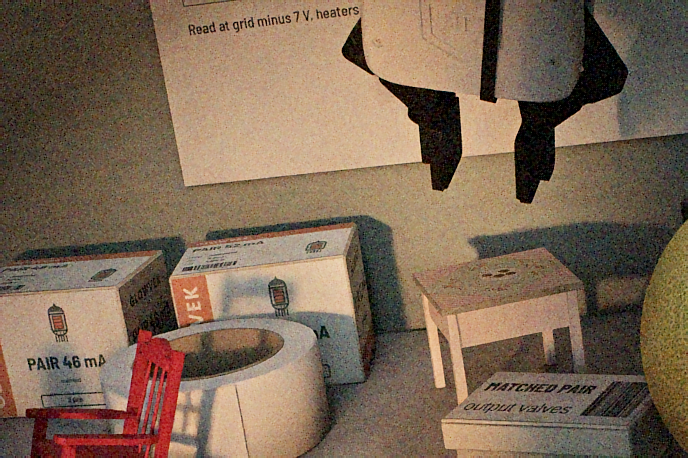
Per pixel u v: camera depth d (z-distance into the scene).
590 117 1.083
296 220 1.140
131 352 1.020
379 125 1.105
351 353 1.064
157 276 1.104
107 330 1.064
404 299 1.148
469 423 0.893
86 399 1.085
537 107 0.882
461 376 0.974
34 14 1.118
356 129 1.109
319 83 1.102
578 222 1.111
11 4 1.118
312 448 0.986
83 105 1.135
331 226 1.105
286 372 0.961
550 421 0.875
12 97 1.140
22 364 1.087
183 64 1.111
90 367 1.076
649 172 1.092
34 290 1.069
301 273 1.048
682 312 0.777
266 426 0.959
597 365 1.040
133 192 1.151
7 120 1.146
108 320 1.061
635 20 1.057
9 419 1.102
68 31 1.118
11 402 1.099
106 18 1.111
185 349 1.032
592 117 1.082
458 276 1.007
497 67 0.852
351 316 1.056
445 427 0.900
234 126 1.121
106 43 1.117
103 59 1.121
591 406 0.885
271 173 1.128
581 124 1.085
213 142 1.127
